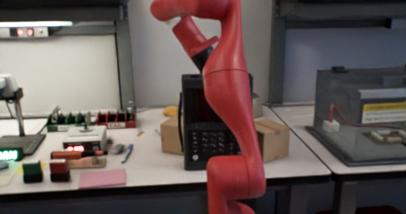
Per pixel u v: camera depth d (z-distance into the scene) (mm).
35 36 1555
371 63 1844
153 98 1787
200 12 865
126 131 1487
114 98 1769
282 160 1222
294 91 1847
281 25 1687
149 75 1753
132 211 1951
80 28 1599
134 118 1622
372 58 1837
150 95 1781
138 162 1220
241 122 791
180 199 1958
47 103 1744
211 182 758
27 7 1287
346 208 1231
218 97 801
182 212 1982
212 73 815
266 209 2027
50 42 1667
